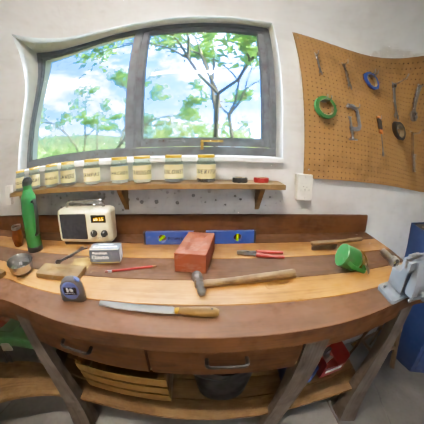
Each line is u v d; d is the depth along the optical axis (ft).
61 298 1.973
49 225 3.710
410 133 3.358
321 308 1.934
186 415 2.493
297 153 3.594
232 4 2.808
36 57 3.182
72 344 1.869
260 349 1.712
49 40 2.879
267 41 3.382
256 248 3.288
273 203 3.790
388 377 3.237
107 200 3.717
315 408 2.906
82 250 3.110
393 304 1.708
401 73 3.041
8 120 3.184
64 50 3.193
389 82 3.087
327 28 2.900
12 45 2.857
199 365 1.911
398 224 3.954
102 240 3.282
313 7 2.801
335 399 2.992
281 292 2.238
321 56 3.053
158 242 3.388
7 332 2.711
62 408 2.797
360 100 3.258
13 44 2.853
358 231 3.863
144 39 3.341
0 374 2.612
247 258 2.988
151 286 2.344
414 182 3.645
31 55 3.082
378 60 2.979
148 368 1.928
